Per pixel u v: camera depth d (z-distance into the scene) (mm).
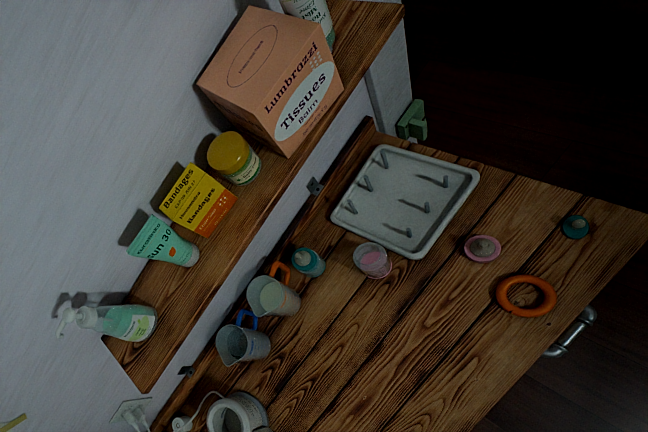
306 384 869
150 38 430
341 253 882
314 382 859
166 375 937
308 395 861
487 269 709
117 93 442
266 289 906
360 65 478
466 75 1478
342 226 876
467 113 1448
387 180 847
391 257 815
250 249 857
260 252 896
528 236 683
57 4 354
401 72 820
